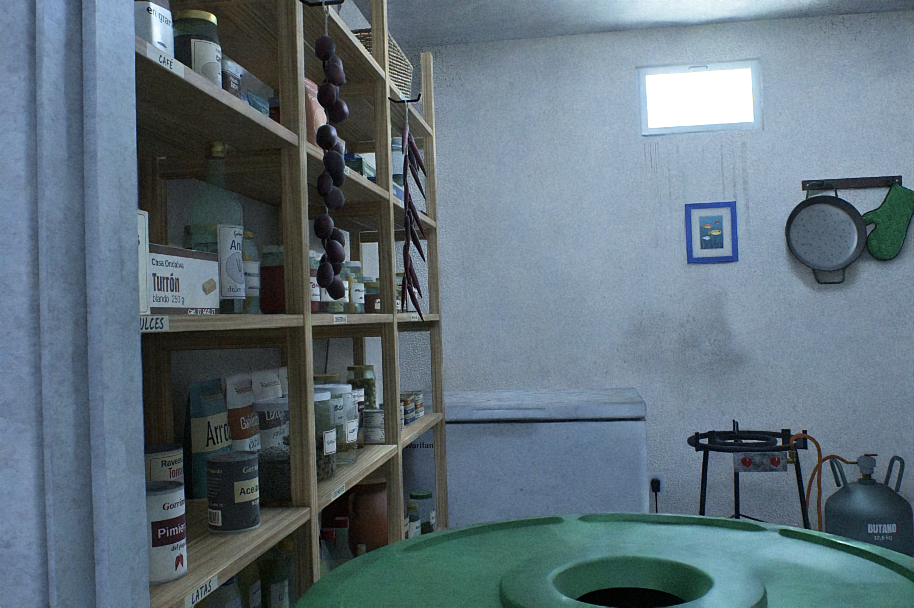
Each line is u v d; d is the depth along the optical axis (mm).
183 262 1056
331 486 1508
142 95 1021
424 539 1062
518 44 3393
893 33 3175
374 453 1869
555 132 3364
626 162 3319
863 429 3165
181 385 1569
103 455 588
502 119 3397
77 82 590
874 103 3181
